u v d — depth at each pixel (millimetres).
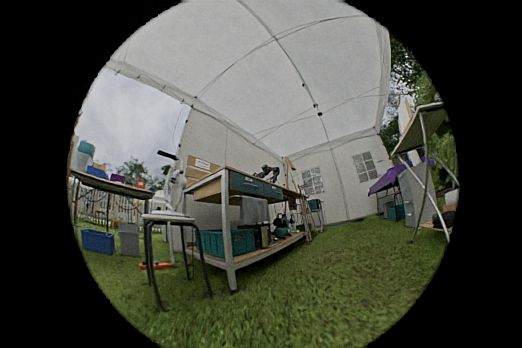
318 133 3094
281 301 412
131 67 572
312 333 167
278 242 1122
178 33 599
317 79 1914
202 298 411
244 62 1401
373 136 2433
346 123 2647
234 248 721
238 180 797
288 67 1766
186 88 1413
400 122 571
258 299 420
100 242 370
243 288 554
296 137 3330
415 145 476
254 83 1800
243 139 2475
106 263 276
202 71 1285
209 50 1040
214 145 1796
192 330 165
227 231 626
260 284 600
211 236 752
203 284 574
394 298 132
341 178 2838
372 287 279
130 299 154
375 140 2391
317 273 619
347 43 809
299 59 1537
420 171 585
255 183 941
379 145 2310
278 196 1194
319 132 3063
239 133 2409
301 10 508
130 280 295
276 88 2067
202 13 468
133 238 738
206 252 748
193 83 1394
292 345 133
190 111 1467
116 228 1838
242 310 328
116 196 2121
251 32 986
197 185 906
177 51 837
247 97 1996
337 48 990
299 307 321
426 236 309
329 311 253
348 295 309
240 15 685
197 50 966
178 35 627
